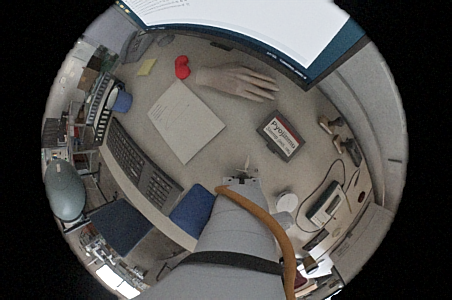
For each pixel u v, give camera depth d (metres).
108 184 1.316
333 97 0.212
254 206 0.079
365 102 0.106
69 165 0.434
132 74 0.301
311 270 0.148
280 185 0.258
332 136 0.231
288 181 0.255
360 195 0.202
